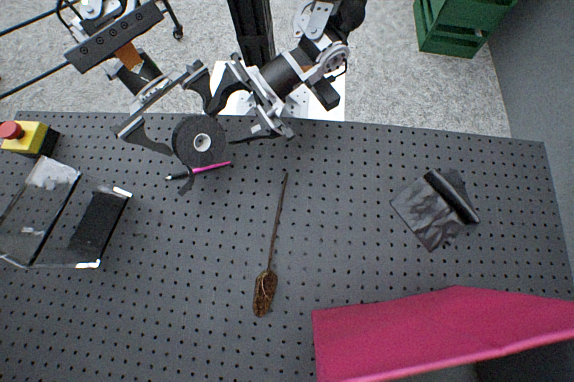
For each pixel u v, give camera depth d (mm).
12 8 1647
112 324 419
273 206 480
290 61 348
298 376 396
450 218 439
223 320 423
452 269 442
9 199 489
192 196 487
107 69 322
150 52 1482
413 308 335
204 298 434
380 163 502
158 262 452
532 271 436
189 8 1588
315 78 369
